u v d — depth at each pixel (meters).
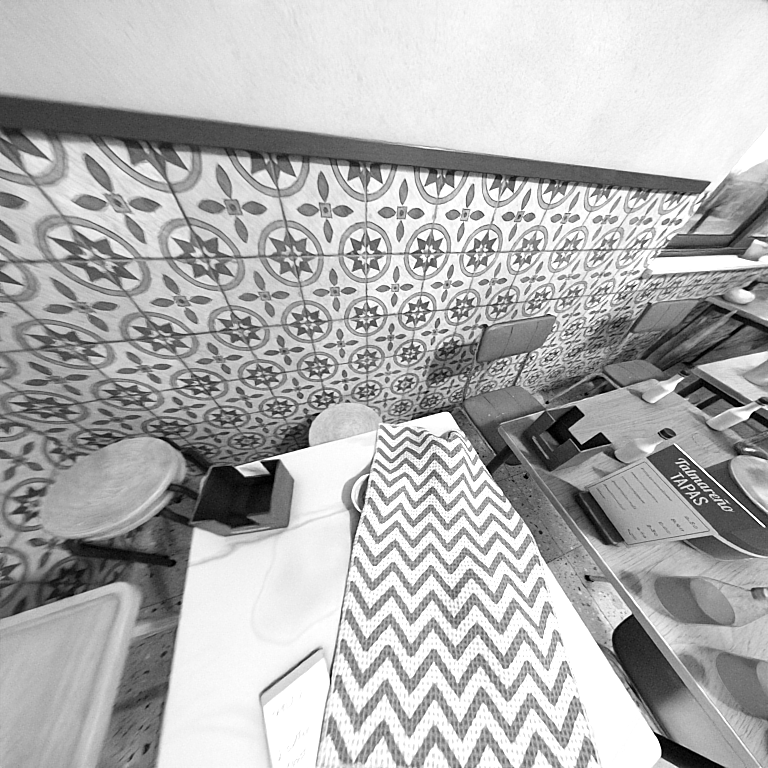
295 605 0.361
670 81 0.589
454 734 0.294
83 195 0.429
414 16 0.401
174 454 0.747
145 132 0.394
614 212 0.822
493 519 0.467
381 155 0.510
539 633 0.352
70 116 0.363
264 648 0.329
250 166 0.468
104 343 0.616
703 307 1.625
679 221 0.953
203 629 0.336
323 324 0.781
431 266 0.751
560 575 1.035
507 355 0.960
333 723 0.286
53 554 0.717
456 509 0.460
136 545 0.970
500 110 0.526
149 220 0.479
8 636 0.295
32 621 0.302
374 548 0.415
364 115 0.467
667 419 0.695
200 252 0.542
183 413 0.867
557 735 0.300
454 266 0.777
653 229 0.939
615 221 0.851
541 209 0.728
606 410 0.696
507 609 0.363
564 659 0.346
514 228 0.746
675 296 1.389
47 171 0.399
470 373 0.993
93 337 0.598
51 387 0.655
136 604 0.324
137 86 0.368
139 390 0.745
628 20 0.487
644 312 1.140
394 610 0.365
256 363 0.809
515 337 0.896
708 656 0.361
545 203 0.718
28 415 0.691
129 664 0.766
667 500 0.377
